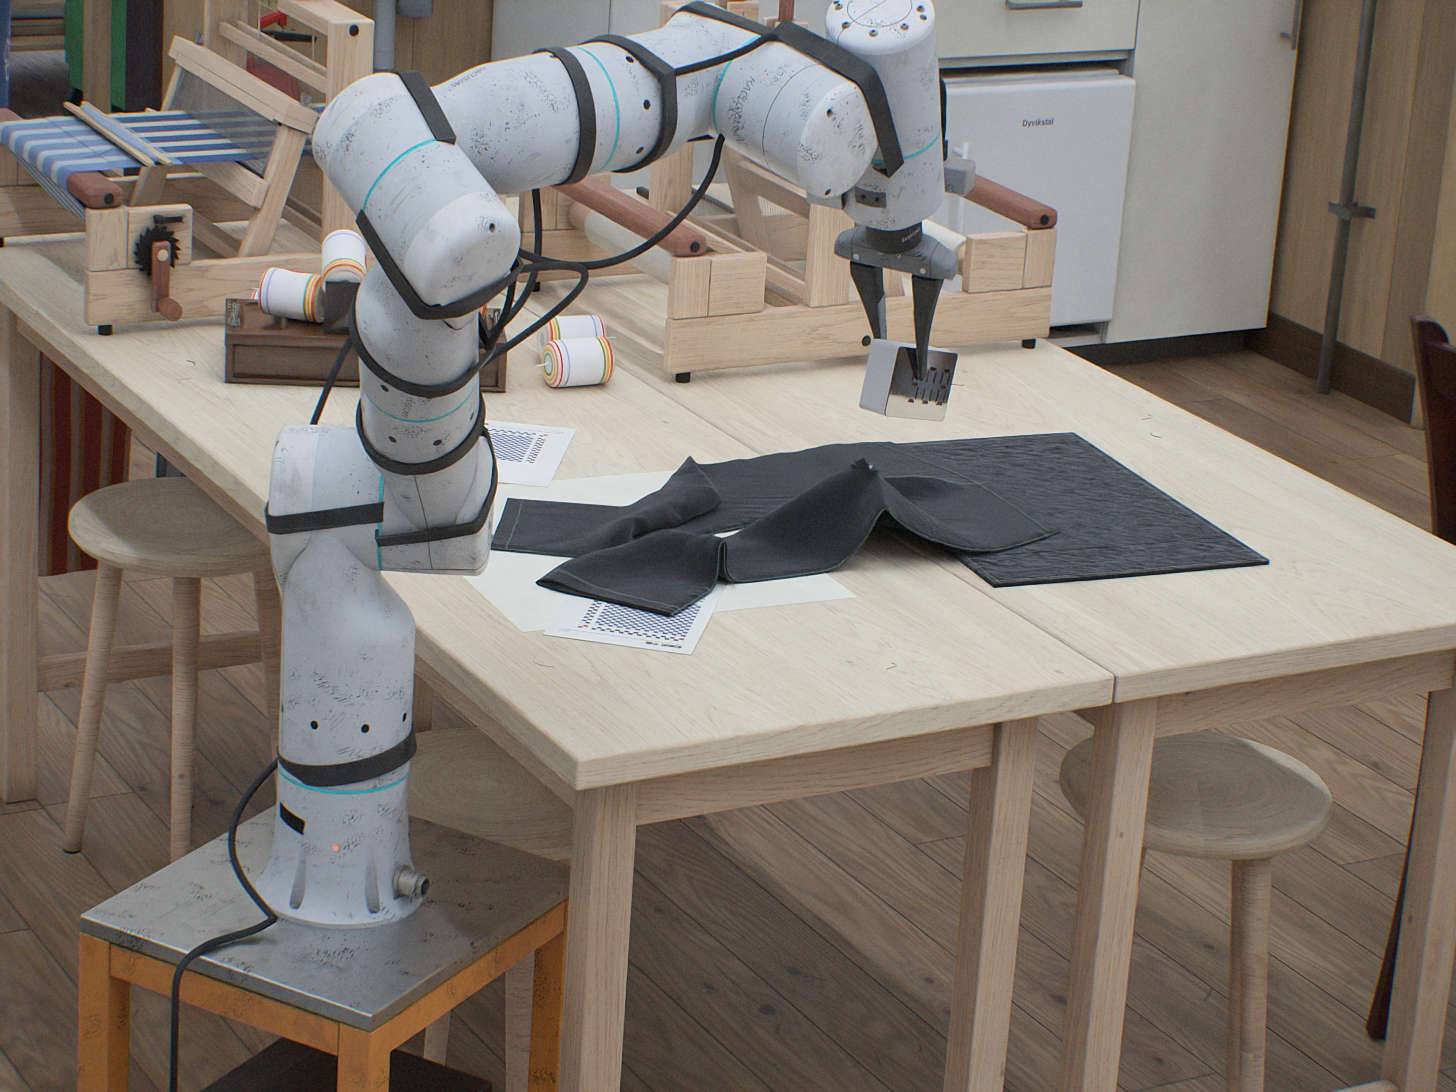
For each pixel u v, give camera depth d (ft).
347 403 13.289
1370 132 22.797
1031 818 16.344
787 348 14.041
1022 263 14.509
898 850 15.898
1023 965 14.891
